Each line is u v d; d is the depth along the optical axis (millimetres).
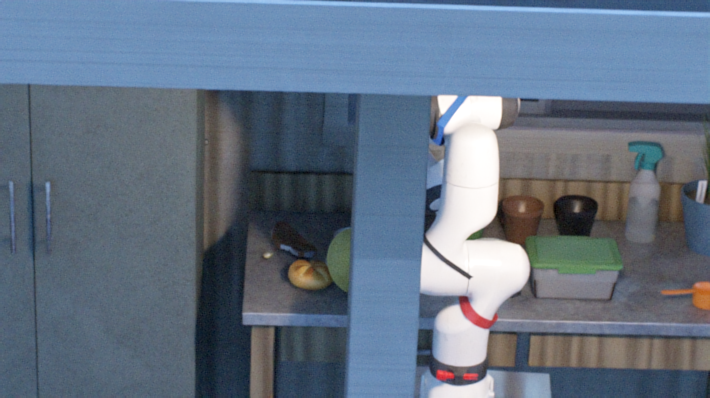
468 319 4098
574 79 1903
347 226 4939
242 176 5005
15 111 4454
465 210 4002
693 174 5016
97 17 1868
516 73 1899
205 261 5104
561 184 4985
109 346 4697
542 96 1909
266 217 4967
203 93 4795
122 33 1875
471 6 1880
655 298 4657
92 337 4686
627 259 4835
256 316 4519
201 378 5139
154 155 4503
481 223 4018
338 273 4565
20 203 4544
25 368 4716
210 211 5043
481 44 1886
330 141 4955
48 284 4628
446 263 4038
